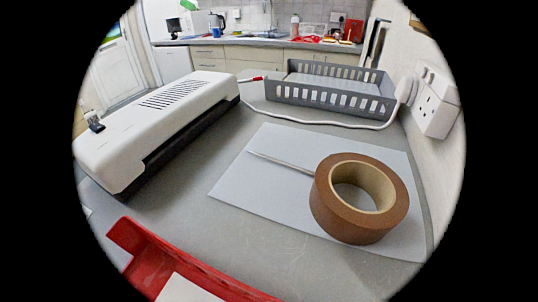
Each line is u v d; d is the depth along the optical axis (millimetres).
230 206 236
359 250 187
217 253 188
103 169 187
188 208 232
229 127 388
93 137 223
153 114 270
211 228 211
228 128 385
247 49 1506
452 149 201
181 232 206
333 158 235
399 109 439
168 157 286
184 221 217
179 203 238
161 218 219
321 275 169
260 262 181
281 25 1765
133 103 307
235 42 1464
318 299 151
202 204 238
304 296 154
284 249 192
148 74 2913
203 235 204
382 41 773
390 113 384
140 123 249
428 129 225
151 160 257
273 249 192
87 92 2006
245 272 173
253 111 445
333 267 175
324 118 416
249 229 211
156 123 253
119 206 229
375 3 1106
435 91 213
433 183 231
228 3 1795
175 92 339
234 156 314
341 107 423
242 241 199
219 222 218
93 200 232
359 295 150
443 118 206
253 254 188
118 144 210
